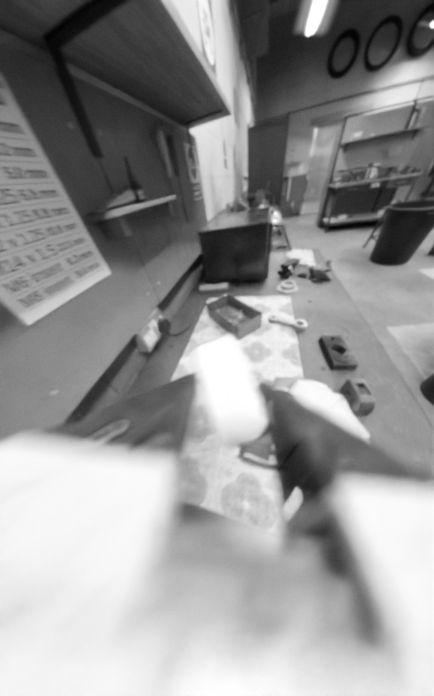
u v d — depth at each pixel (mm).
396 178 3108
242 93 2217
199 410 411
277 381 411
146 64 344
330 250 3218
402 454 289
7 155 217
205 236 740
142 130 459
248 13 1693
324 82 3902
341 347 454
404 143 3121
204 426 382
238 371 80
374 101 3922
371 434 318
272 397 80
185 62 364
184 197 732
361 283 2241
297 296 697
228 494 290
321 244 3526
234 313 621
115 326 420
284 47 3687
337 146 3416
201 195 911
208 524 269
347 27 3341
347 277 2409
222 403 78
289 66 3854
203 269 1134
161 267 598
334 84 3889
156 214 542
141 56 321
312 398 352
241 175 2566
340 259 2866
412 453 287
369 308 1863
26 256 247
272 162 2553
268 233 681
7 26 210
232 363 82
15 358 243
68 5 207
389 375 394
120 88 399
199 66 387
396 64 3507
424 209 1902
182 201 717
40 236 261
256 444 323
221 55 1210
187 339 616
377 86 3766
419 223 2012
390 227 2221
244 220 749
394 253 2325
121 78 367
